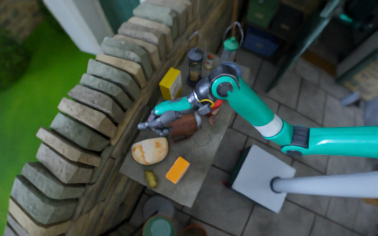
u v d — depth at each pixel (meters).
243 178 1.230
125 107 0.659
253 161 1.259
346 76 1.615
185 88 0.860
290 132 0.439
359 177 0.487
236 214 1.454
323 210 1.451
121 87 0.585
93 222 0.769
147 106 0.834
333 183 0.617
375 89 1.505
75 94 0.538
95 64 0.576
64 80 1.724
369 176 0.442
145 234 0.826
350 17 1.934
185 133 0.726
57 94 1.680
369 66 1.333
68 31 1.472
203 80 0.346
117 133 0.671
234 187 1.215
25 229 0.413
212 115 0.799
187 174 0.759
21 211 0.422
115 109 0.580
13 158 1.500
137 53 0.560
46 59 1.824
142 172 0.759
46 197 0.461
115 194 0.922
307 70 1.840
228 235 1.412
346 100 1.646
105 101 0.527
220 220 1.442
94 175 0.632
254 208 1.465
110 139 0.666
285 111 1.691
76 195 0.557
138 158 0.694
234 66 0.678
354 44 2.020
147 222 0.838
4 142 1.545
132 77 0.617
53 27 1.998
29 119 1.610
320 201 1.473
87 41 1.572
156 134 0.801
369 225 1.394
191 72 0.817
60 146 0.465
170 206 1.385
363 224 1.400
